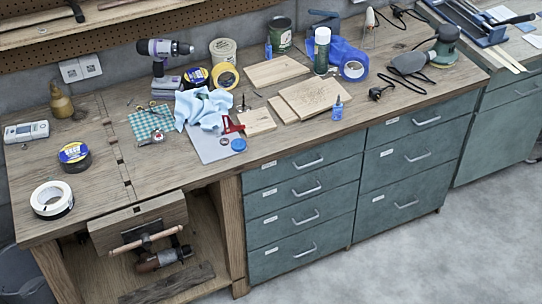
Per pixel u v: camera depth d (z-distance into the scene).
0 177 2.302
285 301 2.511
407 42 2.379
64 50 2.015
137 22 2.065
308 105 2.059
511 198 2.899
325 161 2.124
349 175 2.253
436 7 2.563
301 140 1.972
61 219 1.750
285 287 2.561
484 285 2.545
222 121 2.047
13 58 1.956
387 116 2.074
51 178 1.874
